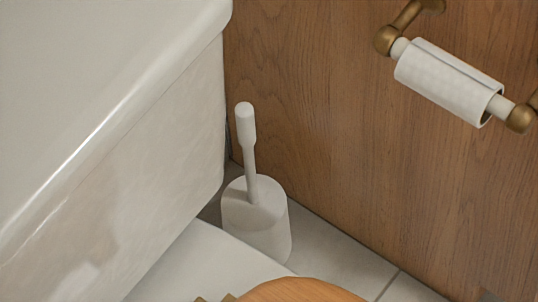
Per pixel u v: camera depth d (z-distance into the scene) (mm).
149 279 1615
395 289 2018
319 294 1545
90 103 1268
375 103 1709
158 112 1350
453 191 1750
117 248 1457
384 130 1747
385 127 1739
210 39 1337
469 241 1826
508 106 1376
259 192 1942
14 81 1283
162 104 1348
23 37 1307
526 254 1751
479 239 1803
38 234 1273
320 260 2046
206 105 1445
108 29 1309
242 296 1553
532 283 1800
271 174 2084
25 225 1222
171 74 1306
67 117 1261
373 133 1772
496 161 1625
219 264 1621
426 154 1723
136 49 1296
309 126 1877
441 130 1654
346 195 1967
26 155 1242
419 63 1402
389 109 1697
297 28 1694
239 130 1755
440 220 1835
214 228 1645
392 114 1702
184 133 1437
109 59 1291
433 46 1415
